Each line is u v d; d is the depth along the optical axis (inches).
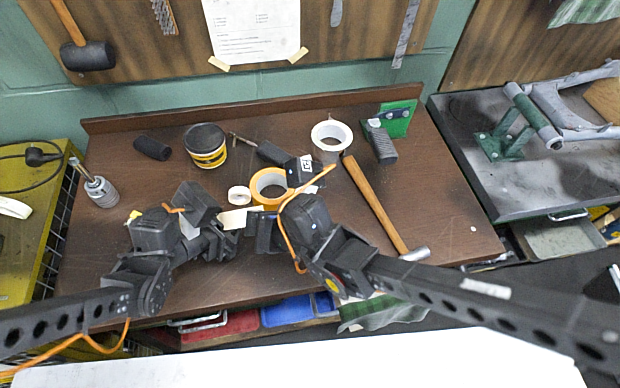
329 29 31.37
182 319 32.37
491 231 30.86
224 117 37.72
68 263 28.17
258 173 31.52
